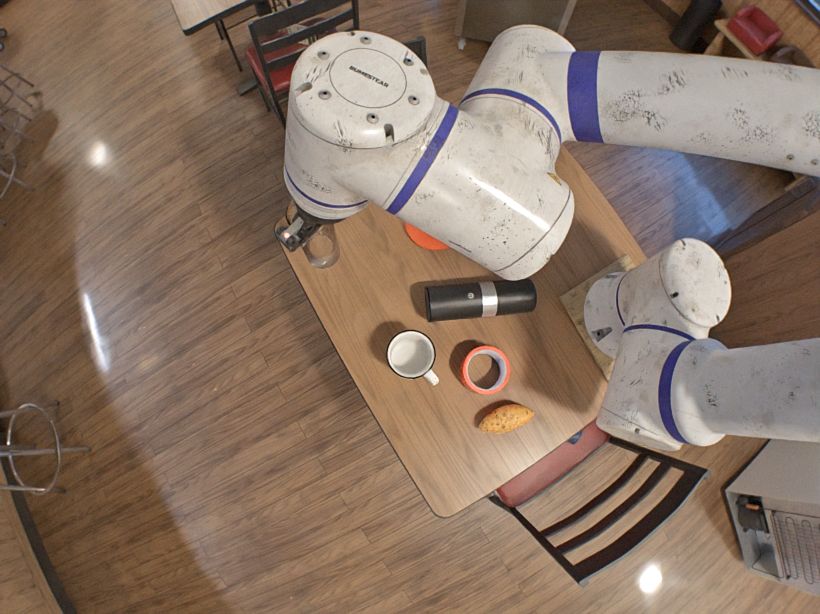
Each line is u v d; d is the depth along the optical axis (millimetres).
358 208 357
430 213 273
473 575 1353
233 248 1645
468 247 294
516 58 288
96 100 1898
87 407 1471
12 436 1414
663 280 543
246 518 1393
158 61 1954
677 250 543
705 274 535
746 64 183
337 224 861
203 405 1493
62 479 1384
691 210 1724
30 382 1485
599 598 1312
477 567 1361
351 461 1457
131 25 2084
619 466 1448
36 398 1468
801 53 1321
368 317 815
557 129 289
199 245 1649
